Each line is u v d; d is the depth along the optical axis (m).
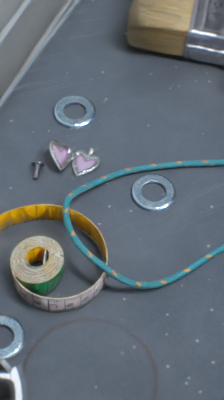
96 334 0.497
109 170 0.568
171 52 0.624
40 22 1.039
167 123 0.595
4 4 0.906
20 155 0.572
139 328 0.501
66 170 0.566
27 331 0.497
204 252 0.533
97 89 0.610
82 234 0.538
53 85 0.611
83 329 0.499
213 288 0.518
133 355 0.490
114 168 0.569
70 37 0.641
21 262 0.501
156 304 0.511
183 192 0.559
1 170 0.565
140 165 0.571
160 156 0.576
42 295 0.508
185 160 0.575
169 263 0.528
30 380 0.479
